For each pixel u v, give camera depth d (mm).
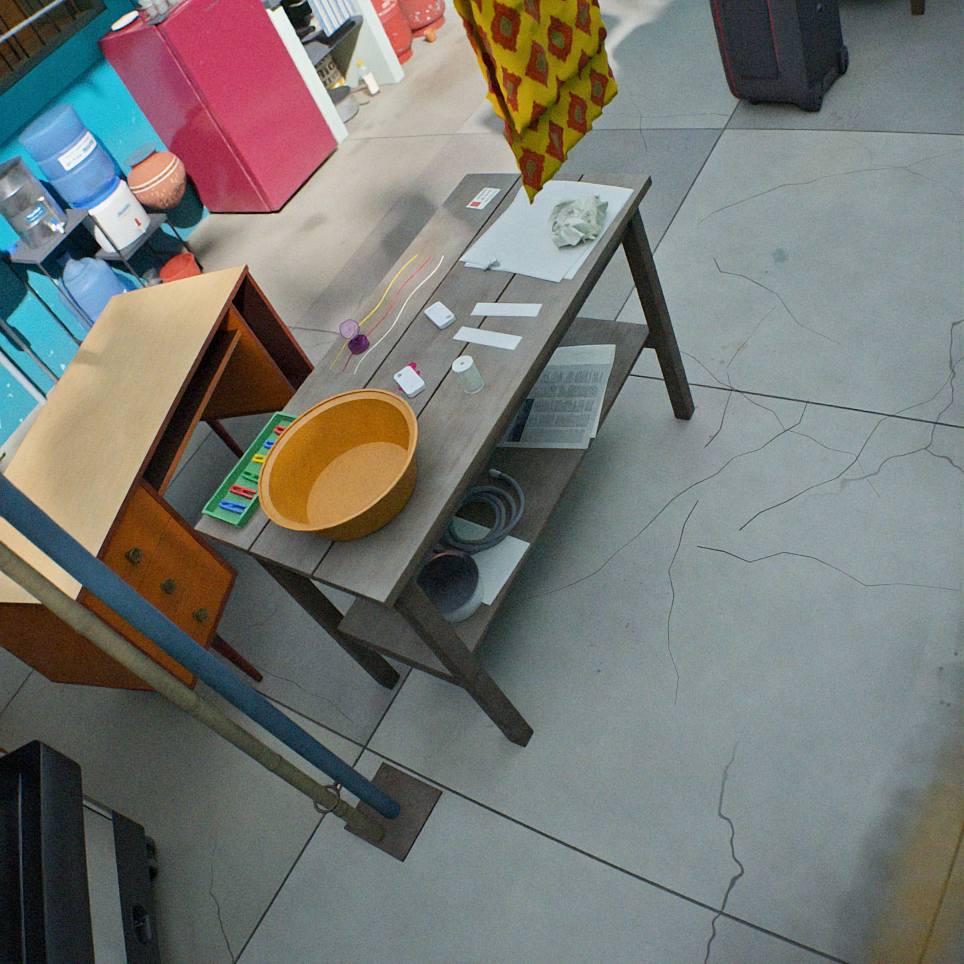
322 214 3877
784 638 1865
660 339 2150
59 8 3678
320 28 4335
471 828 1852
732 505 2134
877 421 2124
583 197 1882
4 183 3159
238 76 3644
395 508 1468
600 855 1714
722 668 1877
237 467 1702
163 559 1913
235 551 2686
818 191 2757
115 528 1780
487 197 2031
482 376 1635
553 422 2088
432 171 3756
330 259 3592
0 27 5328
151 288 2391
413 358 1745
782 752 1710
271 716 1542
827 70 3031
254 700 1503
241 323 2236
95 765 2341
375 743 2076
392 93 4476
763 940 1493
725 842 1638
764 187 2869
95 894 1698
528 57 1362
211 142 3794
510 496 1982
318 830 1977
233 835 2046
